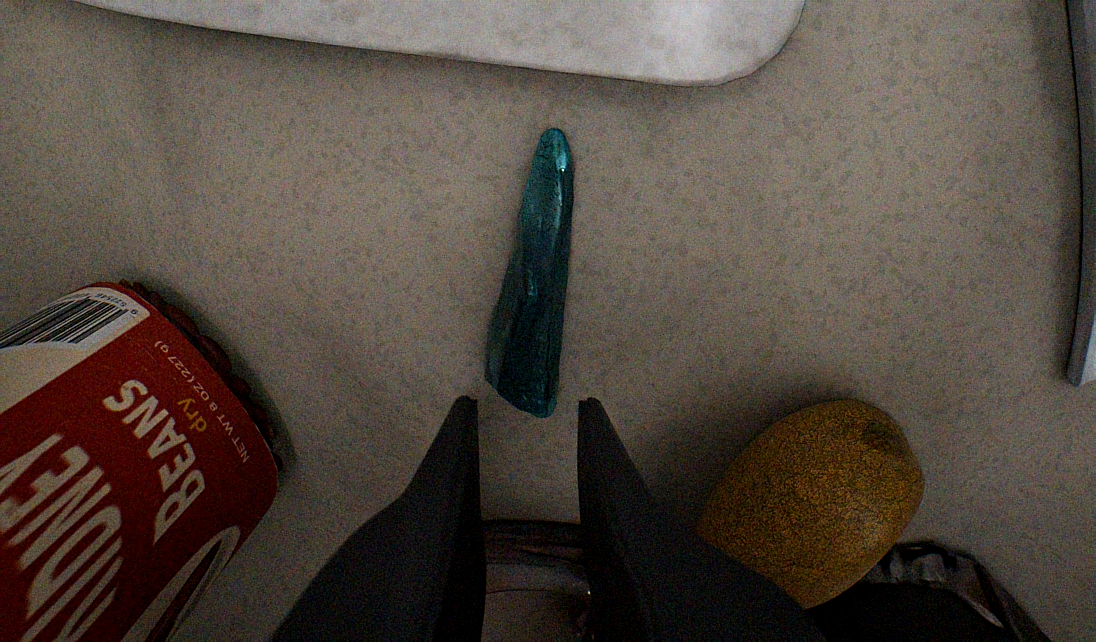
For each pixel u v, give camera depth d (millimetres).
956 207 147
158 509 119
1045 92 143
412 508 70
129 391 123
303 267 162
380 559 58
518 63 135
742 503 123
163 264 168
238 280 165
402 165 158
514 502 163
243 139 161
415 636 51
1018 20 143
